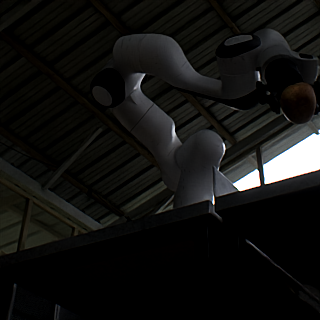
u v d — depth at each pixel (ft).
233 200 3.765
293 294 4.731
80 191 20.019
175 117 18.838
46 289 4.787
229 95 4.811
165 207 20.191
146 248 4.058
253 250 4.180
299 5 17.282
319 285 4.392
